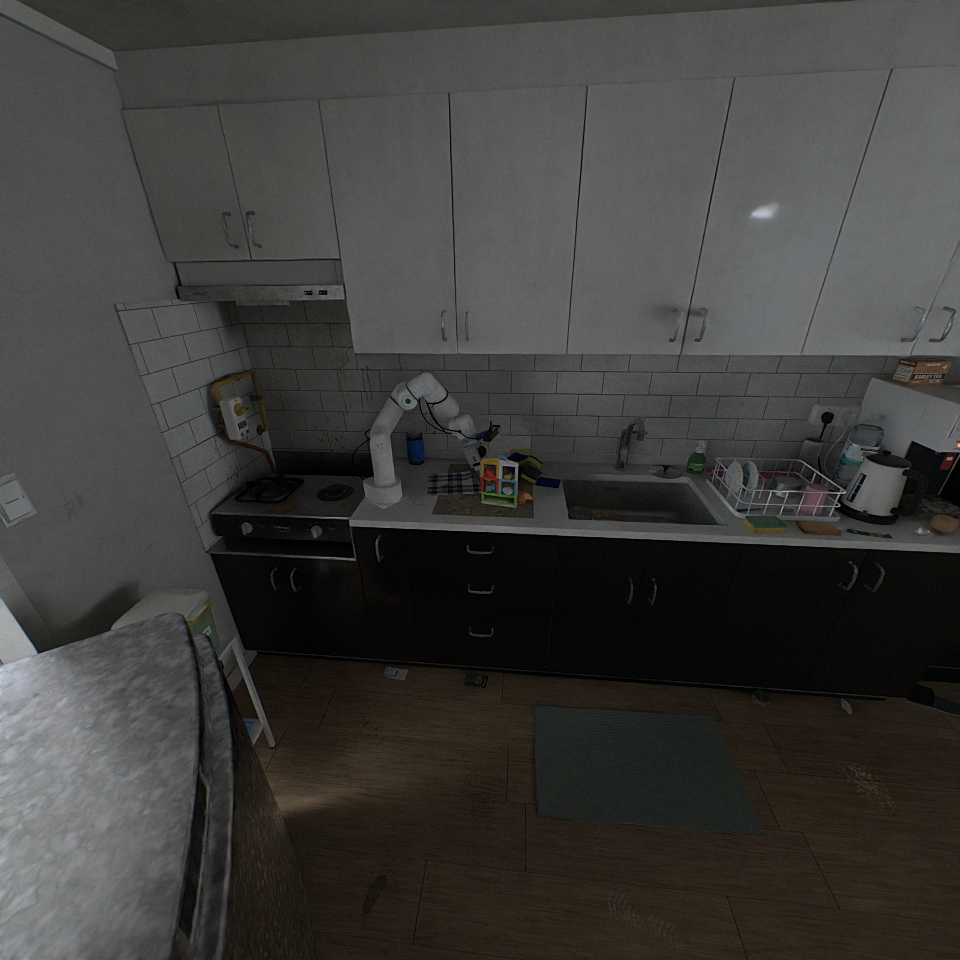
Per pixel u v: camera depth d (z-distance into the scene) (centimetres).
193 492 163.5
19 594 107.2
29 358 108.4
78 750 71.9
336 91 124.6
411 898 127.2
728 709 180.2
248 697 188.2
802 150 118.7
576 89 117.6
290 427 208.2
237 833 71.1
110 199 128.2
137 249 137.7
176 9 106.4
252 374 189.8
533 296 142.1
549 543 155.7
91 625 126.6
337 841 140.1
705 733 170.5
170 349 150.7
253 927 69.3
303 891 120.8
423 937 119.7
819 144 117.8
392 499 166.3
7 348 103.7
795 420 182.9
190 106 128.1
